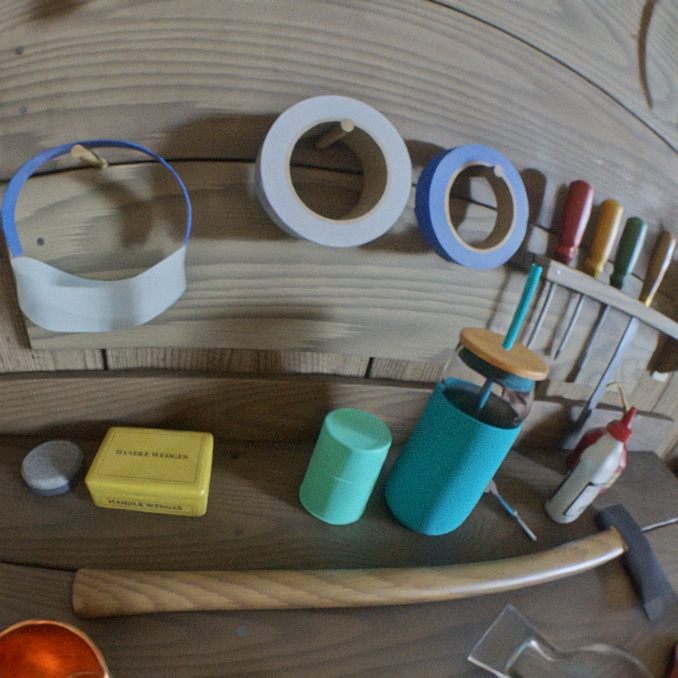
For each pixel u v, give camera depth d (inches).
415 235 10.68
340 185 9.84
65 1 5.41
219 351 15.37
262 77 7.58
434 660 8.82
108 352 15.53
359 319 13.20
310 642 9.74
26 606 10.44
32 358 15.69
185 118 8.63
